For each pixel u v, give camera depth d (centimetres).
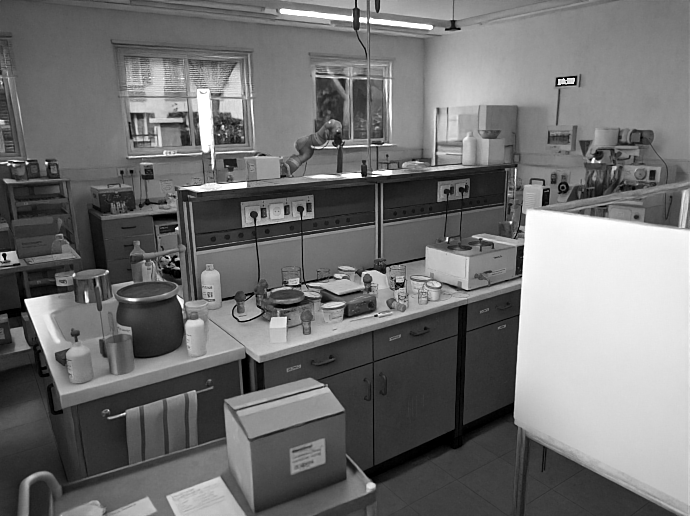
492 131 381.6
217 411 231.3
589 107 640.9
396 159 850.6
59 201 535.7
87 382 200.1
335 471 148.7
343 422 146.5
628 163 608.9
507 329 315.3
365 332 249.7
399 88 833.1
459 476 285.4
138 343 216.2
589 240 165.3
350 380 254.1
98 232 580.8
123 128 621.4
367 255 338.6
